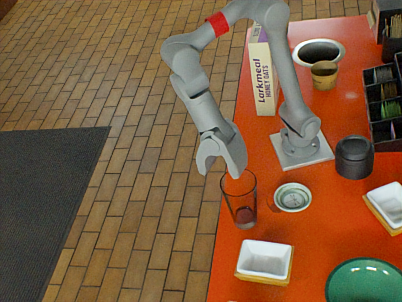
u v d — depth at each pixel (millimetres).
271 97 1442
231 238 1194
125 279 2202
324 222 1174
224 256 1160
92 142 2963
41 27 4291
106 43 3843
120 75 3460
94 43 3882
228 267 1136
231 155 1068
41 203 2664
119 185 2651
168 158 2730
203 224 2342
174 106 3069
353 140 1245
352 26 1765
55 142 3036
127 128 3001
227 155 1065
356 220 1160
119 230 2419
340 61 1627
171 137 2856
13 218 2622
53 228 2511
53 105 3351
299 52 1731
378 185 1222
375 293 1012
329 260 1097
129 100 3214
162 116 3019
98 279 2231
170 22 3884
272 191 1277
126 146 2878
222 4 3930
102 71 3548
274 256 1106
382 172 1250
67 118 3206
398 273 991
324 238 1142
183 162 2682
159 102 3132
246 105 1557
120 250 2327
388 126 1338
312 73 1508
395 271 996
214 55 3405
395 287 993
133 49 3690
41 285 2265
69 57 3797
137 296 2126
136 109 3126
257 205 1253
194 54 980
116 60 3622
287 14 1027
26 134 3159
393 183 1158
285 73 1149
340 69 1596
